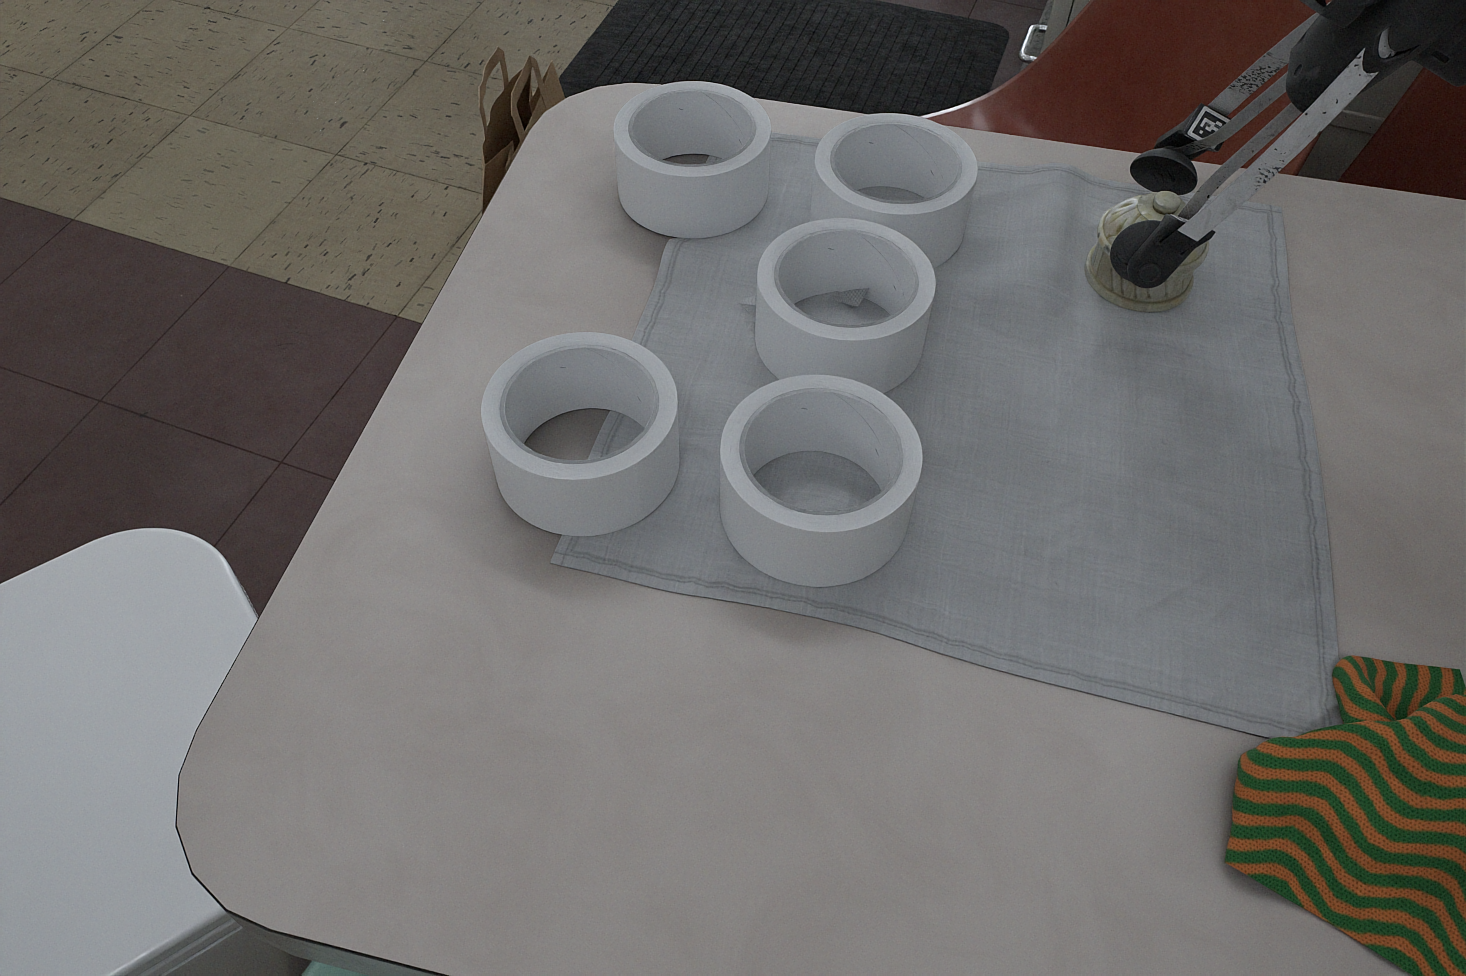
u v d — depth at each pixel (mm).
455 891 482
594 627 560
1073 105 1190
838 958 467
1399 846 473
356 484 613
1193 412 646
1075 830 500
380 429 636
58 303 1747
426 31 2206
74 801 816
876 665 548
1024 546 590
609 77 2105
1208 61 1034
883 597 570
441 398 650
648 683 542
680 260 708
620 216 747
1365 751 485
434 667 546
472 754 519
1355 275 717
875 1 2276
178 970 788
